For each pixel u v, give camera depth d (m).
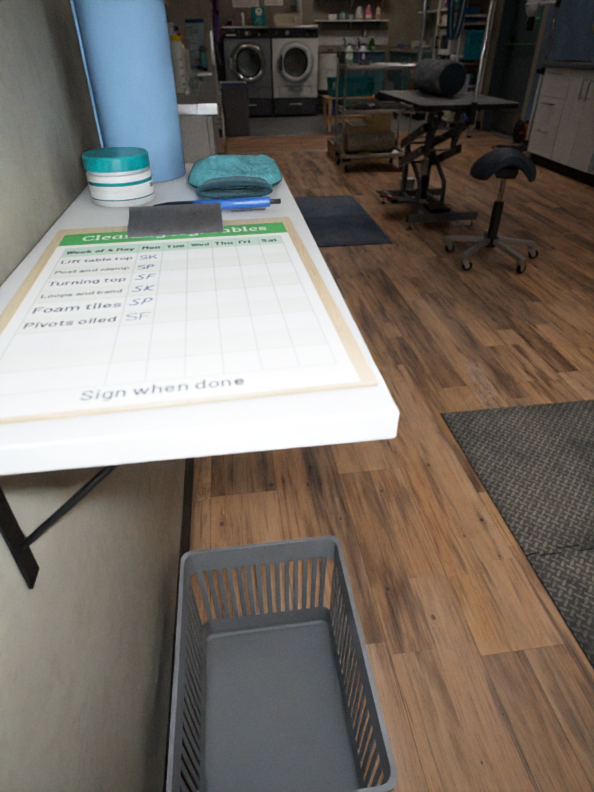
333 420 0.258
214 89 2.239
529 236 3.367
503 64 6.662
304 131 7.161
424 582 1.245
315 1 8.246
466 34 6.553
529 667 1.076
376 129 5.366
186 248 0.455
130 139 0.642
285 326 0.331
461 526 1.386
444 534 1.364
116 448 0.250
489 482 1.507
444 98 3.219
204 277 0.400
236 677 1.061
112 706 0.595
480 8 6.854
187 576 0.989
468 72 7.329
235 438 0.256
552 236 3.363
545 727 0.982
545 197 4.167
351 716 0.951
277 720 0.994
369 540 1.350
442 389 1.922
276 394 0.271
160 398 0.266
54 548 0.464
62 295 0.374
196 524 1.399
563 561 1.279
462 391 1.910
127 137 0.641
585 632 1.127
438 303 2.538
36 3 0.538
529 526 1.371
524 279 2.777
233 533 1.372
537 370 2.025
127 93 0.614
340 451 1.640
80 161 0.653
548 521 1.385
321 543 1.024
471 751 0.951
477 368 2.040
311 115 8.533
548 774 0.920
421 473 1.554
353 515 1.421
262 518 1.414
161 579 0.956
